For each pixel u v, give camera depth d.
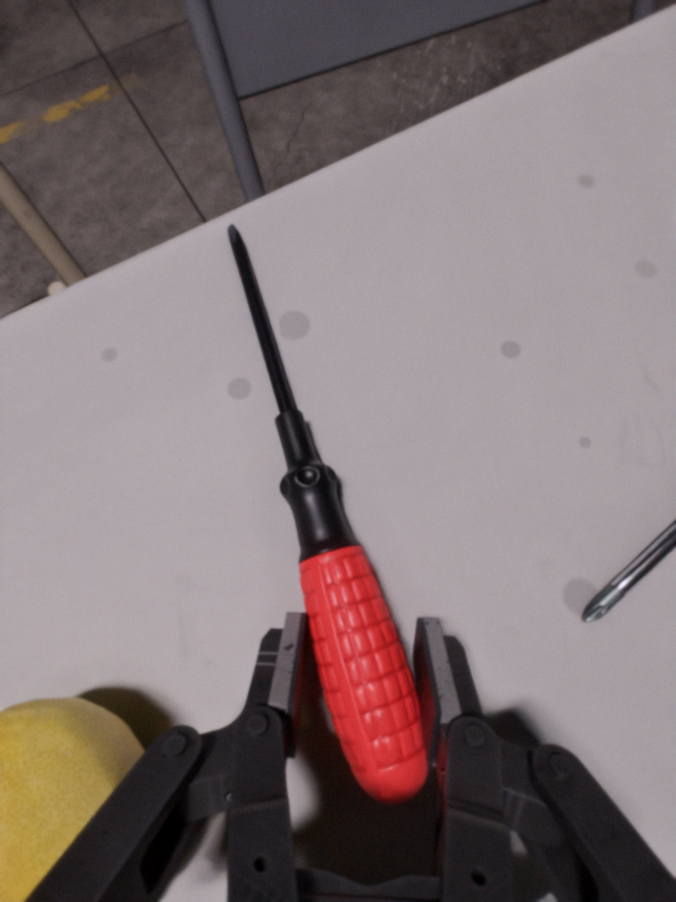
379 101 1.191
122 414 0.186
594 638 0.163
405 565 0.170
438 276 0.201
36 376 0.191
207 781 0.103
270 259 0.204
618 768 0.153
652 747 0.154
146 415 0.186
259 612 0.166
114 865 0.084
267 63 0.385
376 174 0.216
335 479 0.165
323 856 0.147
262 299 0.199
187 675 0.161
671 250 0.204
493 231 0.207
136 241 1.086
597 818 0.092
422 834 0.148
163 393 0.188
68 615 0.166
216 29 0.358
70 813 0.107
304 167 1.138
